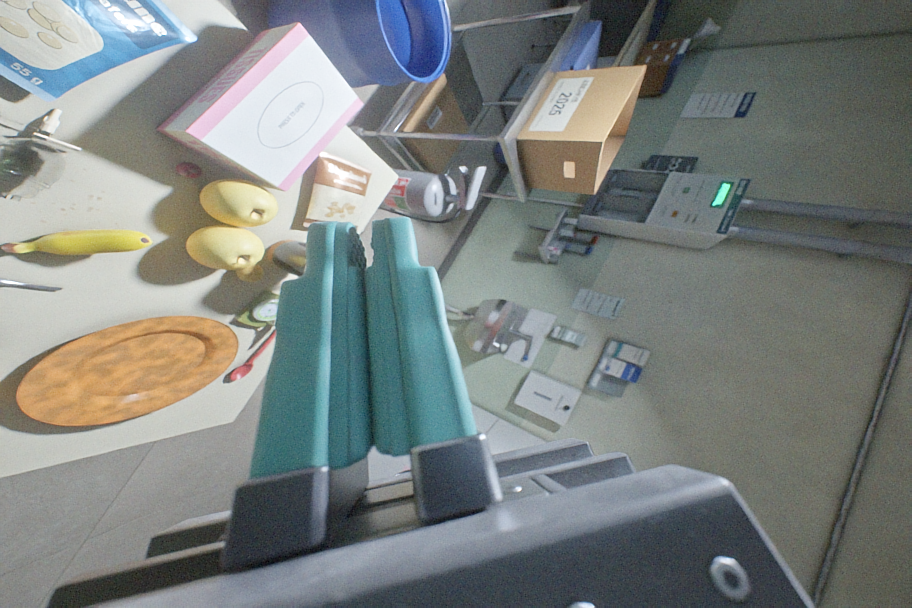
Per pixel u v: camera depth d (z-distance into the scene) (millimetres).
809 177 1765
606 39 2462
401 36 966
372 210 634
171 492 1295
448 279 2413
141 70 294
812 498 1312
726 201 1642
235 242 368
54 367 322
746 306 1647
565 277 2072
